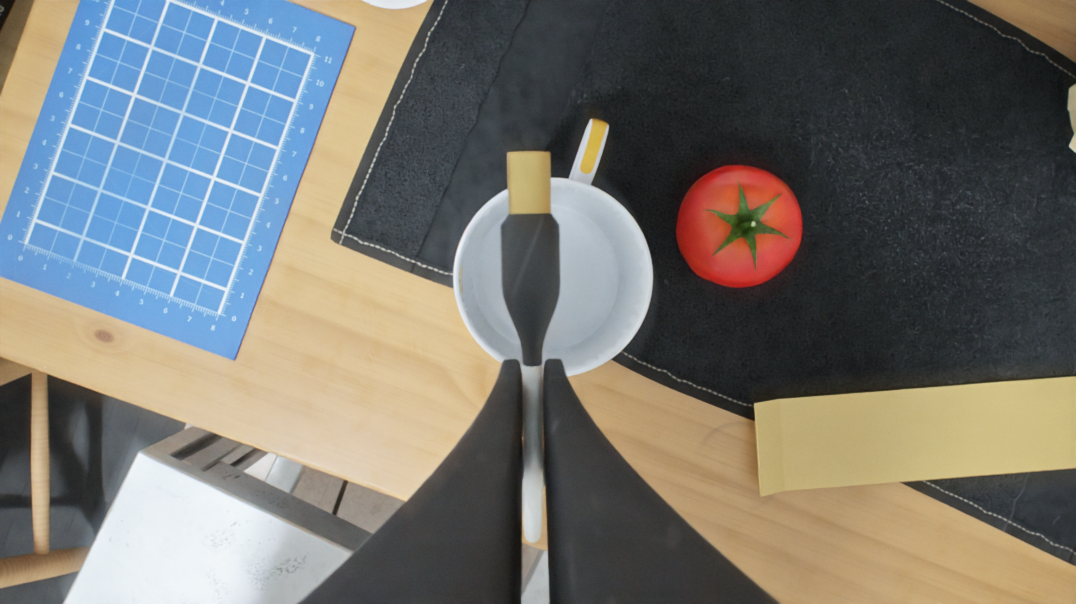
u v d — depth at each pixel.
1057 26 0.413
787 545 0.416
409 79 0.399
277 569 0.535
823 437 0.409
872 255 0.409
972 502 0.414
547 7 0.400
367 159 0.399
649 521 0.094
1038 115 0.409
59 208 0.397
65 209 0.397
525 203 0.130
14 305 0.400
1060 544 0.416
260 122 0.399
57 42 0.397
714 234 0.362
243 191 0.399
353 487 1.168
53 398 1.147
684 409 0.412
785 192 0.364
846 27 0.405
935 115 0.408
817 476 0.409
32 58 0.397
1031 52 0.408
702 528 0.414
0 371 0.933
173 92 0.397
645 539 0.091
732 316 0.407
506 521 0.097
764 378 0.409
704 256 0.366
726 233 0.361
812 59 0.405
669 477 0.413
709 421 0.413
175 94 0.397
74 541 1.154
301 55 0.398
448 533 0.092
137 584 0.533
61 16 0.396
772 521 0.415
